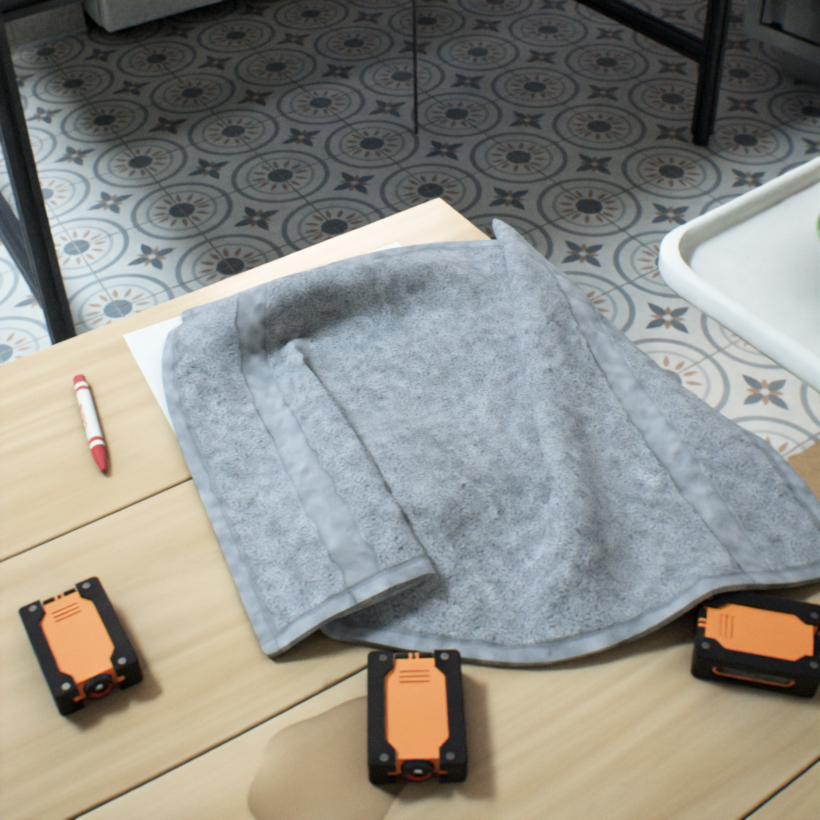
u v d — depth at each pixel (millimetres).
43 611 539
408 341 715
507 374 686
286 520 587
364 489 580
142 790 476
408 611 542
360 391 679
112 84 2697
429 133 2427
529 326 695
